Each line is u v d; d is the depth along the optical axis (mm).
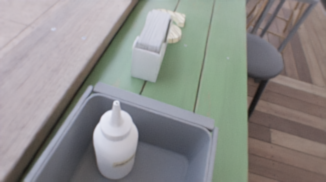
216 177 422
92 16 578
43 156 285
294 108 1949
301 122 1860
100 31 547
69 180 360
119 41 613
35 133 357
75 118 327
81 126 354
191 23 738
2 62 432
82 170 377
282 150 1645
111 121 281
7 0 2127
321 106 2036
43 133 377
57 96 408
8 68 426
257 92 1128
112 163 321
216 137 353
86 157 392
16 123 361
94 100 366
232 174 432
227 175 428
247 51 1071
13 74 419
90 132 398
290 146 1682
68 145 327
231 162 447
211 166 321
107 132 280
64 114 443
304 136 1770
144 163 406
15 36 1855
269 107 1898
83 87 493
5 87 399
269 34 2664
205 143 363
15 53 452
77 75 449
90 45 509
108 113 297
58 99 404
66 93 420
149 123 384
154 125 384
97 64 544
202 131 363
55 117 403
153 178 392
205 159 333
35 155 409
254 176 1471
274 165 1552
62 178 336
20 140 345
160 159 417
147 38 478
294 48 2575
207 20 770
